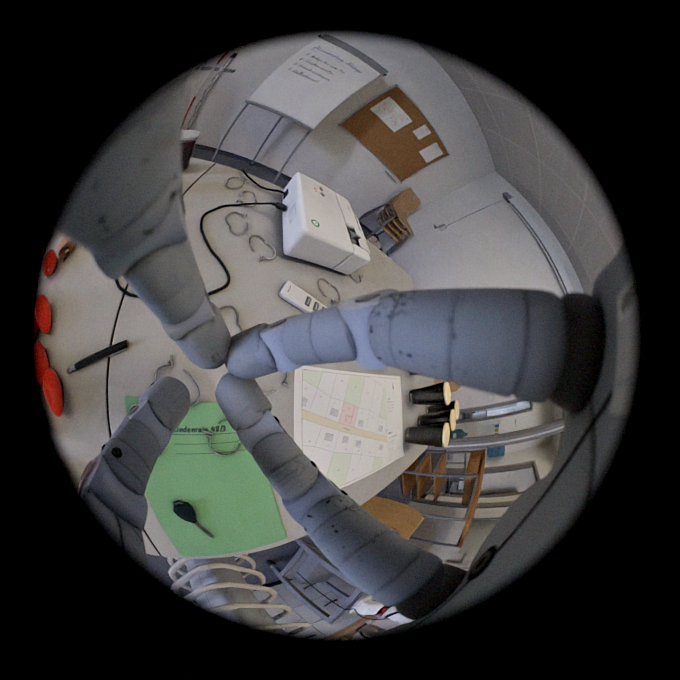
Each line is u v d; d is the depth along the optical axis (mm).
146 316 163
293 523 209
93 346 76
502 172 916
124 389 113
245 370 59
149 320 167
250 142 994
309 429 316
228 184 309
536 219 806
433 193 1831
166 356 180
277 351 57
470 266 1618
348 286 533
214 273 264
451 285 1810
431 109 557
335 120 902
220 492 161
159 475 104
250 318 299
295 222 333
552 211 472
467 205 1563
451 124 665
